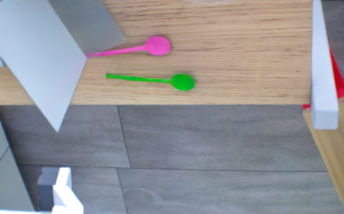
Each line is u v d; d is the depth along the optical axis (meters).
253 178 1.746
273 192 1.768
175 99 0.552
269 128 1.616
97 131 1.745
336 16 1.366
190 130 1.674
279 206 1.801
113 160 1.809
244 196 1.801
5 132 1.824
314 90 0.509
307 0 0.463
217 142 1.684
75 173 1.881
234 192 1.798
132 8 0.499
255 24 0.486
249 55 0.506
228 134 1.657
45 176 0.263
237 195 1.804
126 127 1.713
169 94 0.549
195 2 0.484
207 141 1.688
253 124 1.618
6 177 1.711
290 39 0.489
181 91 0.544
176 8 0.491
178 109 1.635
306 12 0.470
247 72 0.518
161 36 0.511
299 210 1.797
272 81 0.518
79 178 1.892
